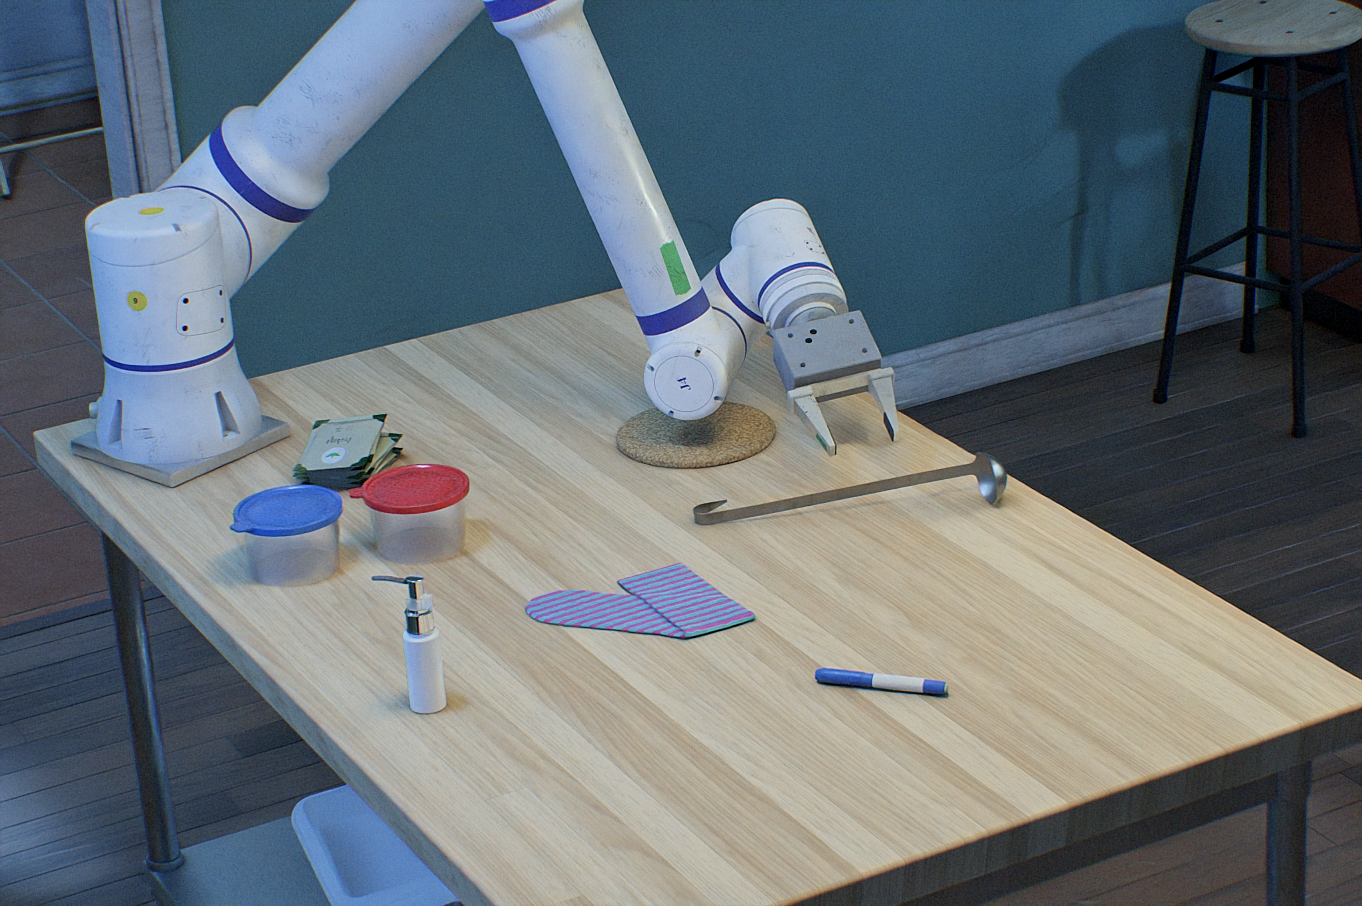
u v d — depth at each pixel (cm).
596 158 364.2
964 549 348.1
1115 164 618.1
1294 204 574.6
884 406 365.6
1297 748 307.7
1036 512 355.9
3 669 530.1
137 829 477.4
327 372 408.7
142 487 377.8
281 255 538.5
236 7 520.2
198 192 385.8
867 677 318.7
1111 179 618.8
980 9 591.1
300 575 352.3
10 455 616.0
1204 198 631.6
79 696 519.2
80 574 563.1
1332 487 564.9
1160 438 589.7
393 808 305.1
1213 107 625.3
